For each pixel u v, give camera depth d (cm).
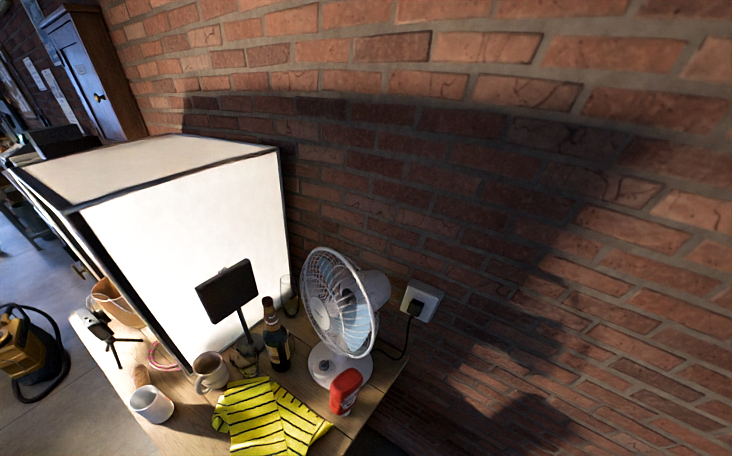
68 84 112.4
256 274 74.9
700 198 26.2
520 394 61.9
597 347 43.9
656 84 23.6
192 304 61.6
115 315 77.6
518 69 29.7
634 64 23.7
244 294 67.1
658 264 32.2
